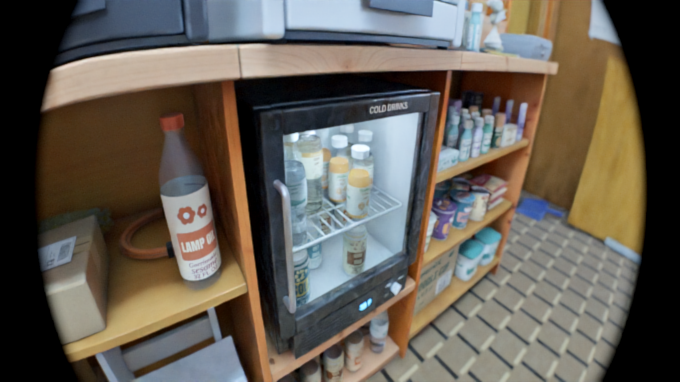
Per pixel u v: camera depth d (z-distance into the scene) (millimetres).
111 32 260
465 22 715
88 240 413
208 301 452
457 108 1065
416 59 497
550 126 1890
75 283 334
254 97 475
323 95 504
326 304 606
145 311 418
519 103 1100
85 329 355
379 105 512
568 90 1734
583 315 1105
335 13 360
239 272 510
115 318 399
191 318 853
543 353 971
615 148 1410
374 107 507
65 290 324
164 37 304
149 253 514
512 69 732
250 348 661
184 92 651
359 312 698
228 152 391
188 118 676
